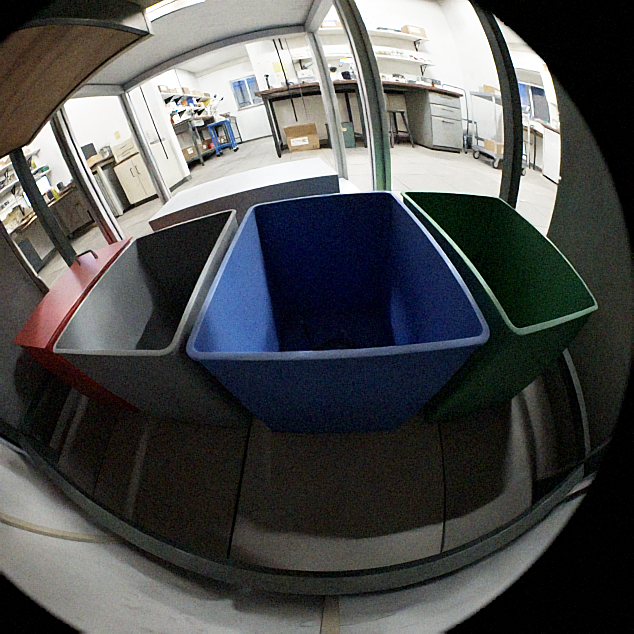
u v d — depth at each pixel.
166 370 0.216
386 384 0.177
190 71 3.712
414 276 0.266
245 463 0.335
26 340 0.288
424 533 0.164
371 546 0.182
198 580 0.132
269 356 0.160
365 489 0.256
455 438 0.254
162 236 0.440
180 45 0.351
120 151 1.827
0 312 0.332
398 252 0.322
